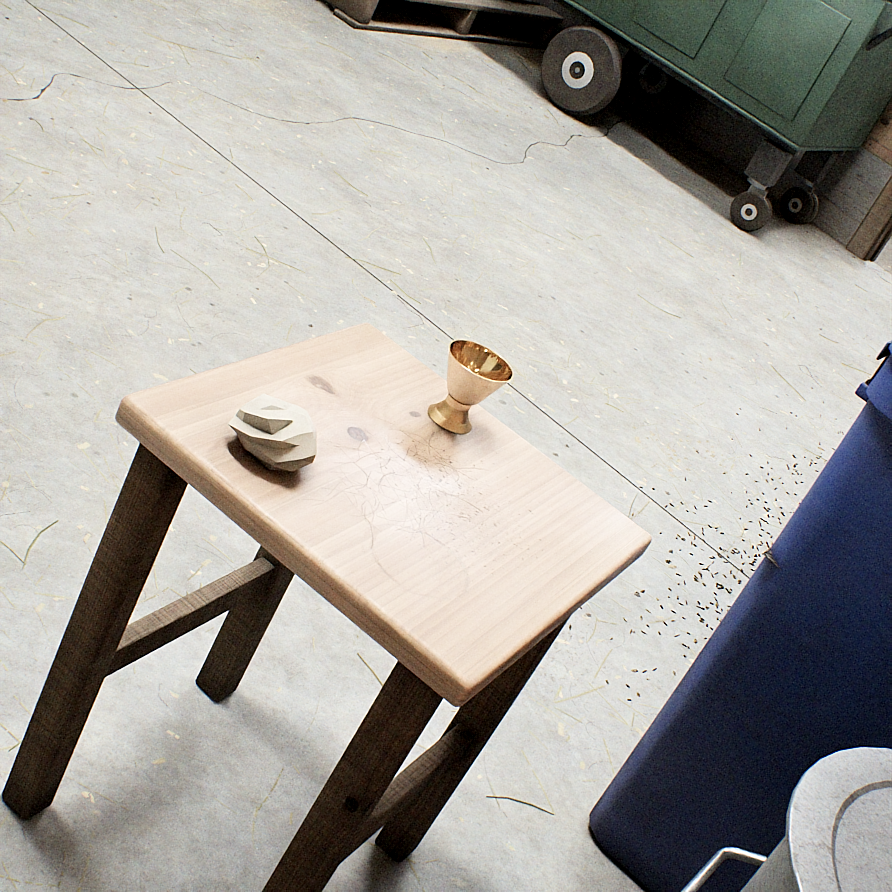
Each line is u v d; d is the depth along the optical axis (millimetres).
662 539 2166
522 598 1000
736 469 2522
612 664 1813
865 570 1249
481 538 1043
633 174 3931
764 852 1371
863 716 1278
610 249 3259
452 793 1329
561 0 4154
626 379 2640
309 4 3915
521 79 4286
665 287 3209
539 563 1050
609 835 1482
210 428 1001
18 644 1366
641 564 2070
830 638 1283
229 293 2201
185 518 1663
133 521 1026
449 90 3799
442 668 896
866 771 994
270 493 967
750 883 975
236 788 1339
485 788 1501
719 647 1363
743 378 2938
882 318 3874
